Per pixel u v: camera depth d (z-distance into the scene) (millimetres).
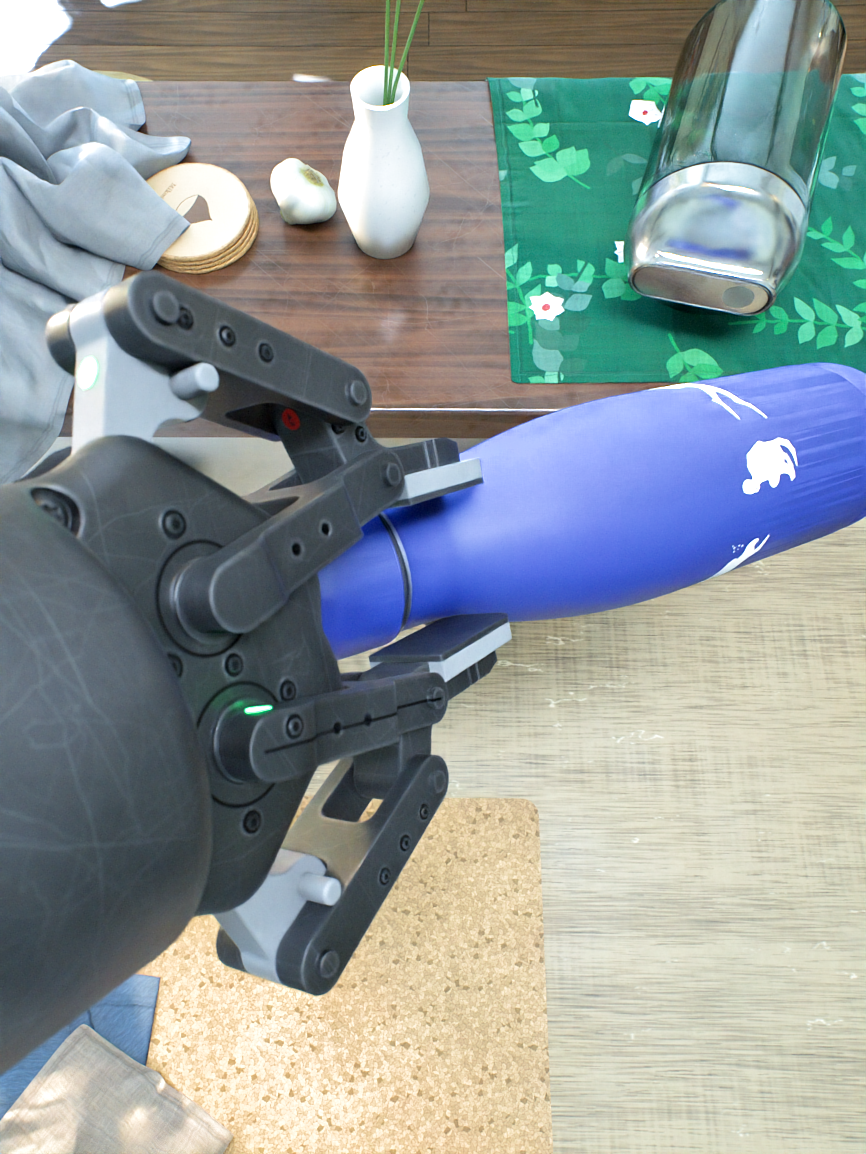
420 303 576
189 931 592
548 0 2116
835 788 623
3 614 87
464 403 550
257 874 140
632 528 231
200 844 100
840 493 284
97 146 557
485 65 2048
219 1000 577
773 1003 577
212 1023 573
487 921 592
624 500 229
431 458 196
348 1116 554
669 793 624
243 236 581
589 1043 570
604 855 610
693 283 505
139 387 132
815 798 621
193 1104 555
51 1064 549
